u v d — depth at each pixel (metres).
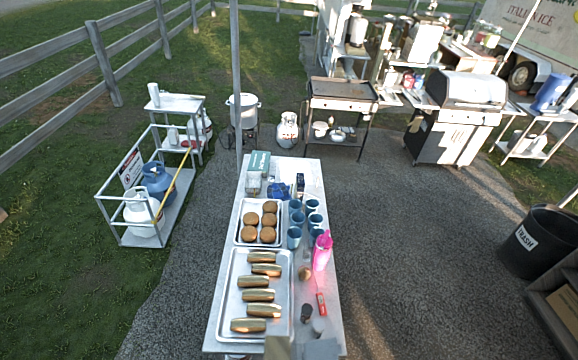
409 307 2.228
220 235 2.615
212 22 9.032
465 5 9.520
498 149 4.272
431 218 3.013
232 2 1.557
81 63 3.546
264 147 3.791
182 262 2.368
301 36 8.572
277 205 1.698
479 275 2.510
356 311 2.168
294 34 8.704
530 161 4.080
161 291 2.164
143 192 2.404
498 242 2.829
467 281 2.453
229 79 5.511
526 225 2.398
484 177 3.674
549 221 2.538
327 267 1.442
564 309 2.114
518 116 5.286
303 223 1.541
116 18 4.220
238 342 1.140
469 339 2.076
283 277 1.376
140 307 2.059
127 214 2.303
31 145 2.901
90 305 2.044
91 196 2.860
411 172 3.627
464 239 2.823
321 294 1.309
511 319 2.221
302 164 2.102
